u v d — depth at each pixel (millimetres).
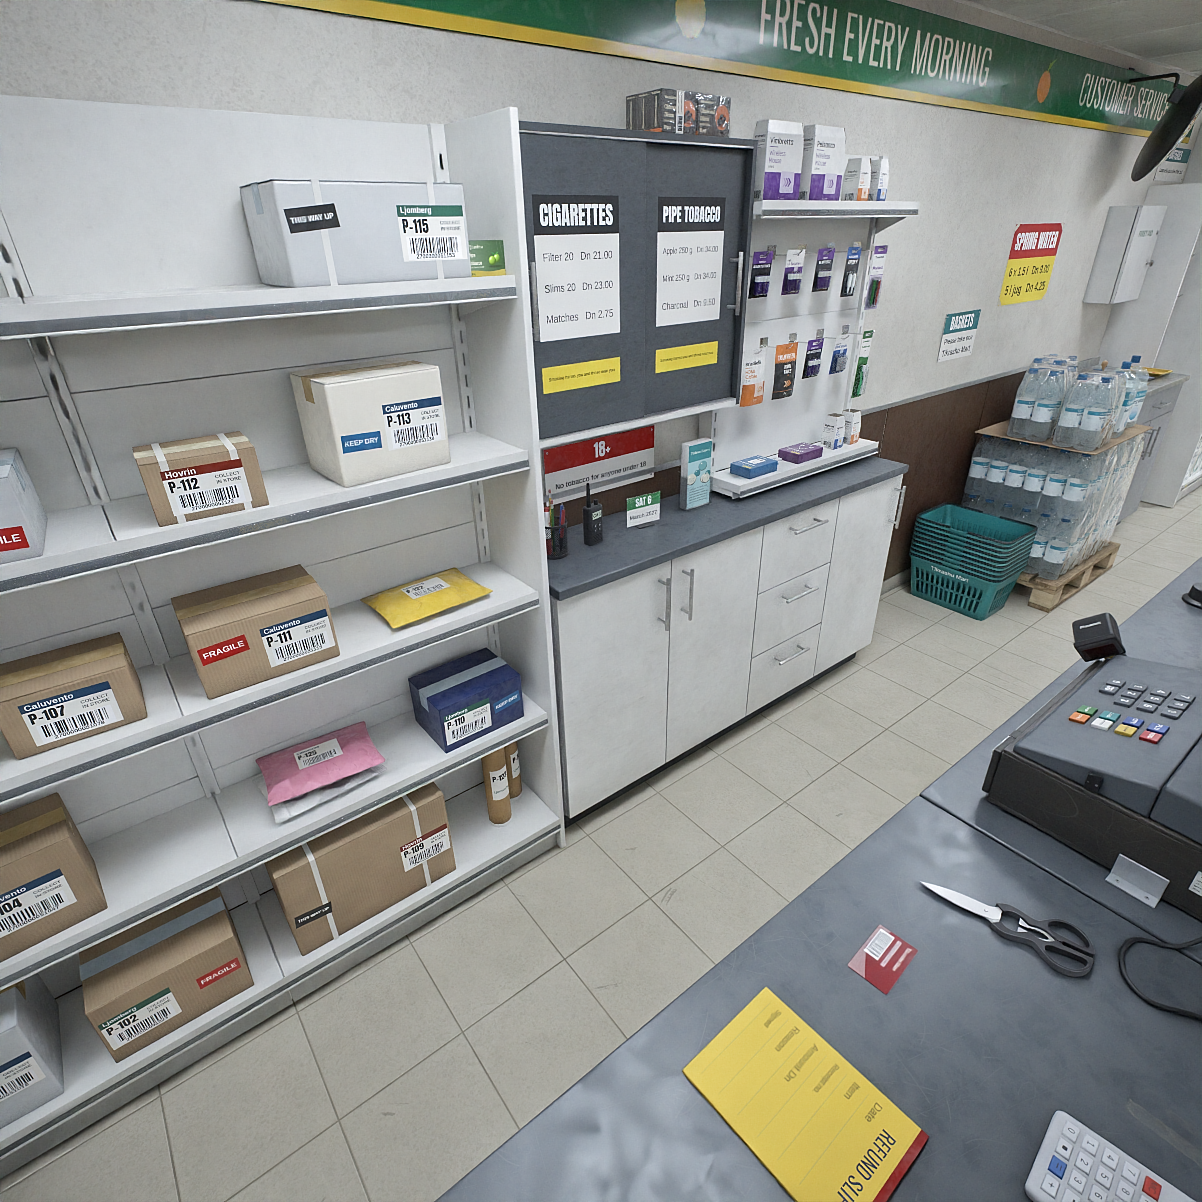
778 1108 734
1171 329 4274
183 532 1185
